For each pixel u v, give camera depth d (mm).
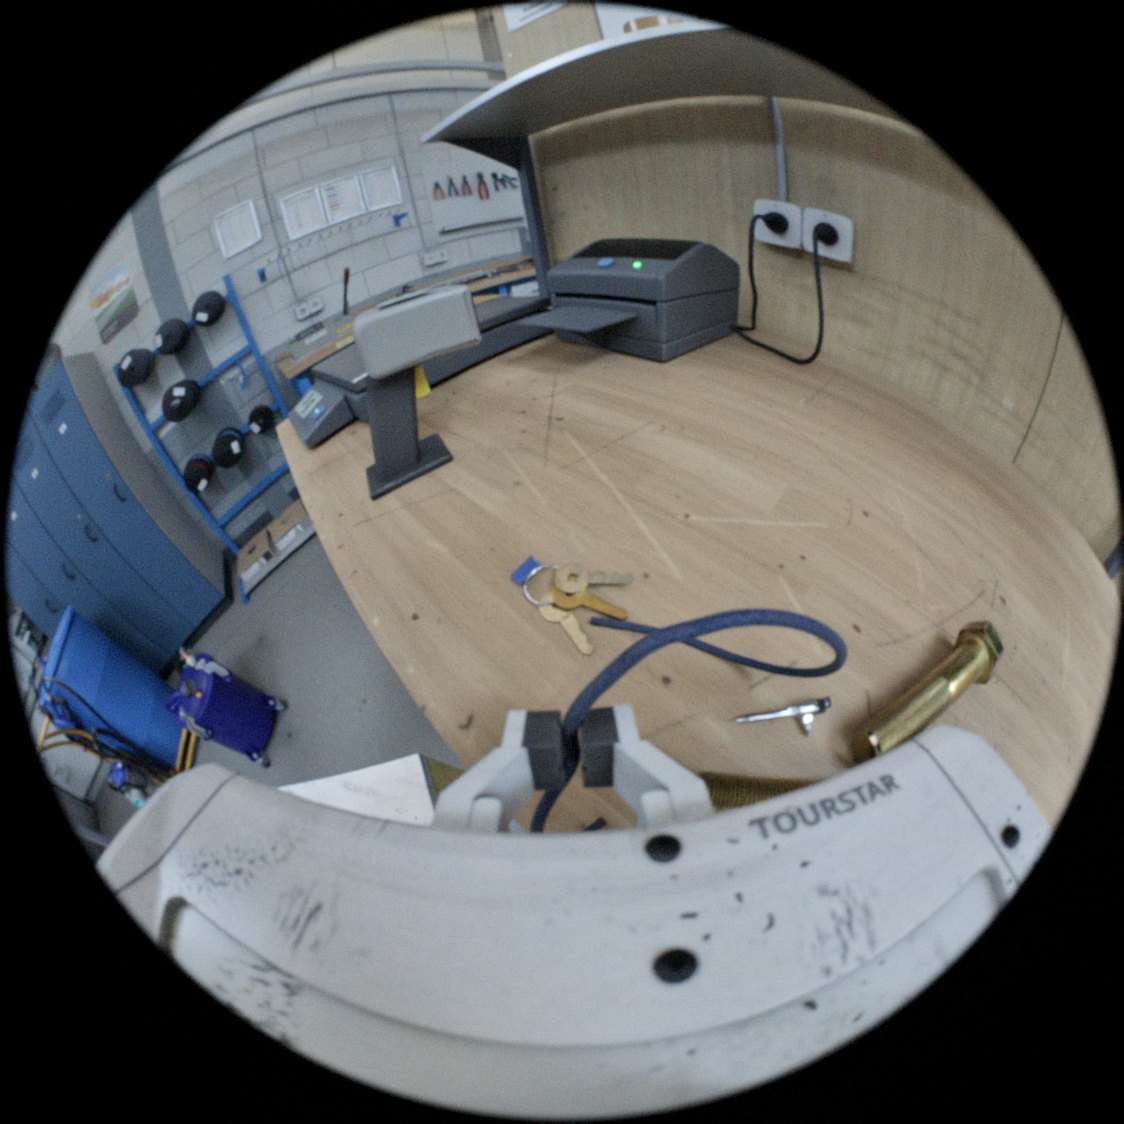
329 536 278
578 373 411
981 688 111
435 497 286
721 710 155
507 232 1928
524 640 195
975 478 226
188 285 710
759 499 239
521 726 88
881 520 211
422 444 333
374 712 1078
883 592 175
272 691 1148
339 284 1435
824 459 262
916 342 307
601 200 514
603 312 389
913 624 156
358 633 1296
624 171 425
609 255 452
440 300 211
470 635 201
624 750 77
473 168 1381
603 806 136
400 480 300
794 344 466
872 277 295
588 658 184
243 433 1450
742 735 145
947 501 212
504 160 451
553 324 369
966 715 107
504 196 1680
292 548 1629
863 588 180
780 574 198
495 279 1481
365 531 274
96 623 686
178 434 1130
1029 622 115
